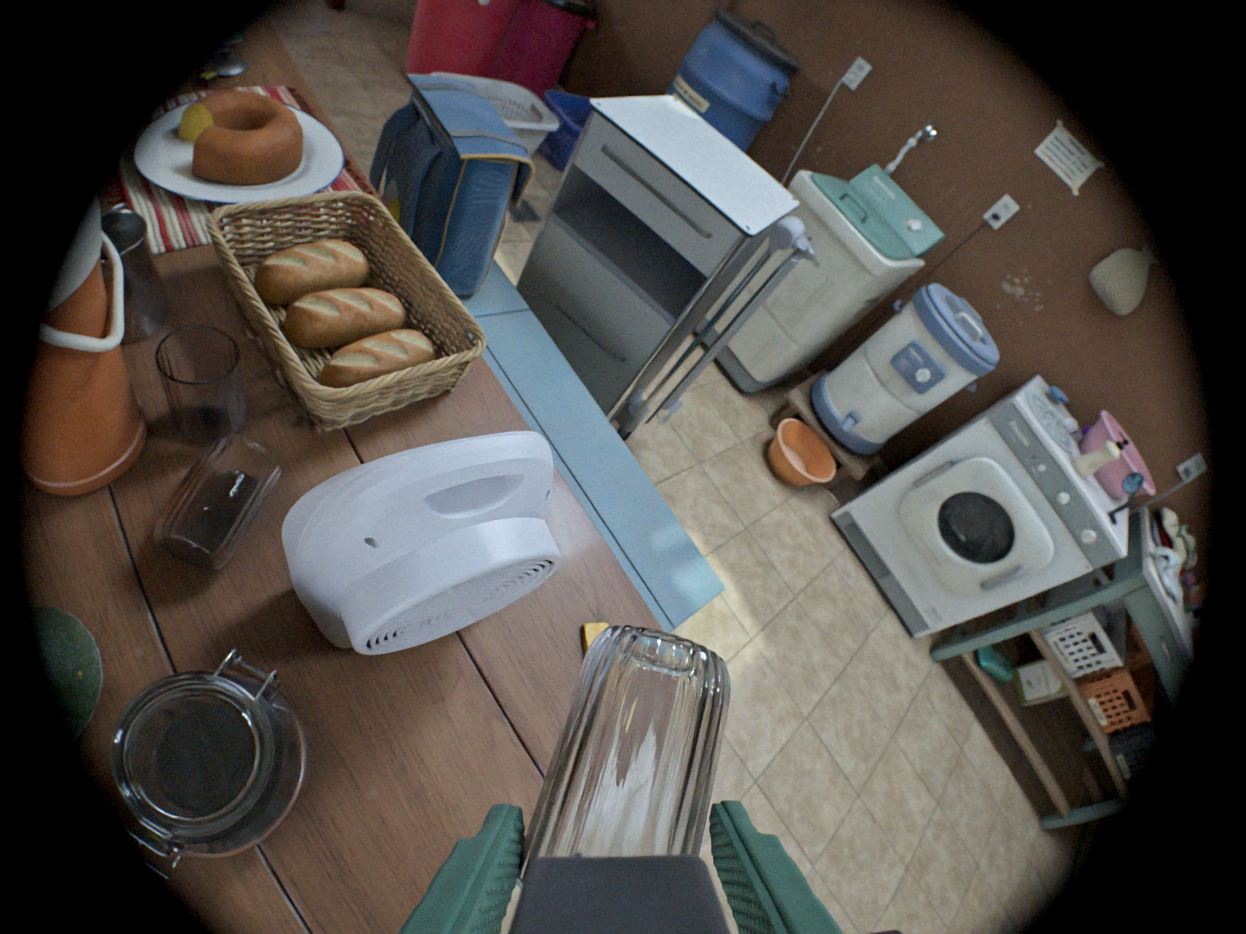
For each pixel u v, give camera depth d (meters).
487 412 0.628
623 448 1.147
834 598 1.930
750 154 2.412
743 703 1.514
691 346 1.420
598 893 0.075
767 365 2.141
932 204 1.956
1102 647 1.723
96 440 0.352
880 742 1.685
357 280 0.601
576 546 0.593
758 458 2.136
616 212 1.370
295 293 0.549
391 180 0.934
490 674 0.479
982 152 1.757
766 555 1.872
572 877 0.079
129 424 0.388
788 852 1.337
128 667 0.346
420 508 0.292
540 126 2.176
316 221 0.582
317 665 0.416
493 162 0.883
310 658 0.415
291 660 0.408
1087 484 1.488
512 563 0.327
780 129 2.268
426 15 2.101
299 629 0.422
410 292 0.617
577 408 1.142
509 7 2.141
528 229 2.193
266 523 0.450
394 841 0.378
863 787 1.562
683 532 1.106
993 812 1.775
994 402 2.047
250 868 0.324
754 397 2.350
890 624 2.013
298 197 0.546
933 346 1.754
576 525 0.607
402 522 0.292
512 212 2.205
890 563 1.998
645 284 1.252
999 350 1.970
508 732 0.461
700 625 1.582
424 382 0.543
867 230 1.705
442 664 0.464
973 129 1.746
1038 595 1.871
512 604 0.523
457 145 0.841
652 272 1.296
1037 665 1.948
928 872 1.506
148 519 0.402
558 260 1.300
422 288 0.600
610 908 0.070
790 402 2.181
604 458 1.106
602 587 0.582
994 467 1.597
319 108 0.775
